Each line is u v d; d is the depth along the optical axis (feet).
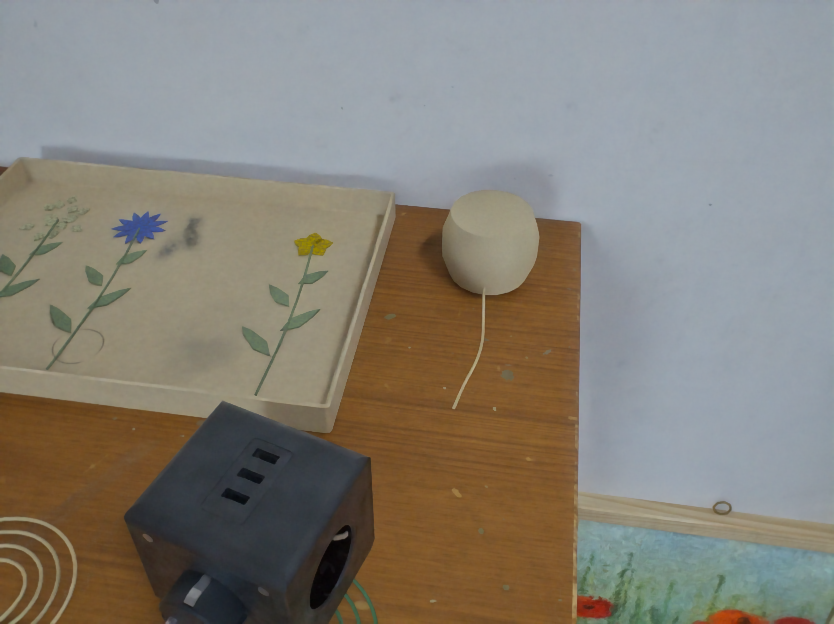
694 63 1.885
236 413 1.335
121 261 2.021
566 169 2.119
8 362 1.776
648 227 2.199
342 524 1.259
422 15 1.906
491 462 1.602
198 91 2.131
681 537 2.985
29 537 1.470
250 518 1.189
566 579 1.419
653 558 3.060
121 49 2.084
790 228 2.135
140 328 1.858
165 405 1.667
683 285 2.310
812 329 2.344
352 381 1.757
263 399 1.610
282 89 2.090
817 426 2.598
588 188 2.147
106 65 2.121
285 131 2.172
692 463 2.806
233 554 1.149
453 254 1.901
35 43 2.110
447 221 1.922
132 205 2.213
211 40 2.029
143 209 2.200
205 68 2.083
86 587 1.399
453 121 2.077
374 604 1.381
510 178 2.163
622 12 1.833
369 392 1.734
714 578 3.068
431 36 1.937
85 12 2.031
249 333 1.841
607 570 3.128
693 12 1.809
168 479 1.238
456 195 2.224
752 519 2.915
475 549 1.460
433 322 1.897
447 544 1.467
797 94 1.896
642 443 2.777
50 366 1.758
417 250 2.095
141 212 2.189
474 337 1.861
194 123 2.198
